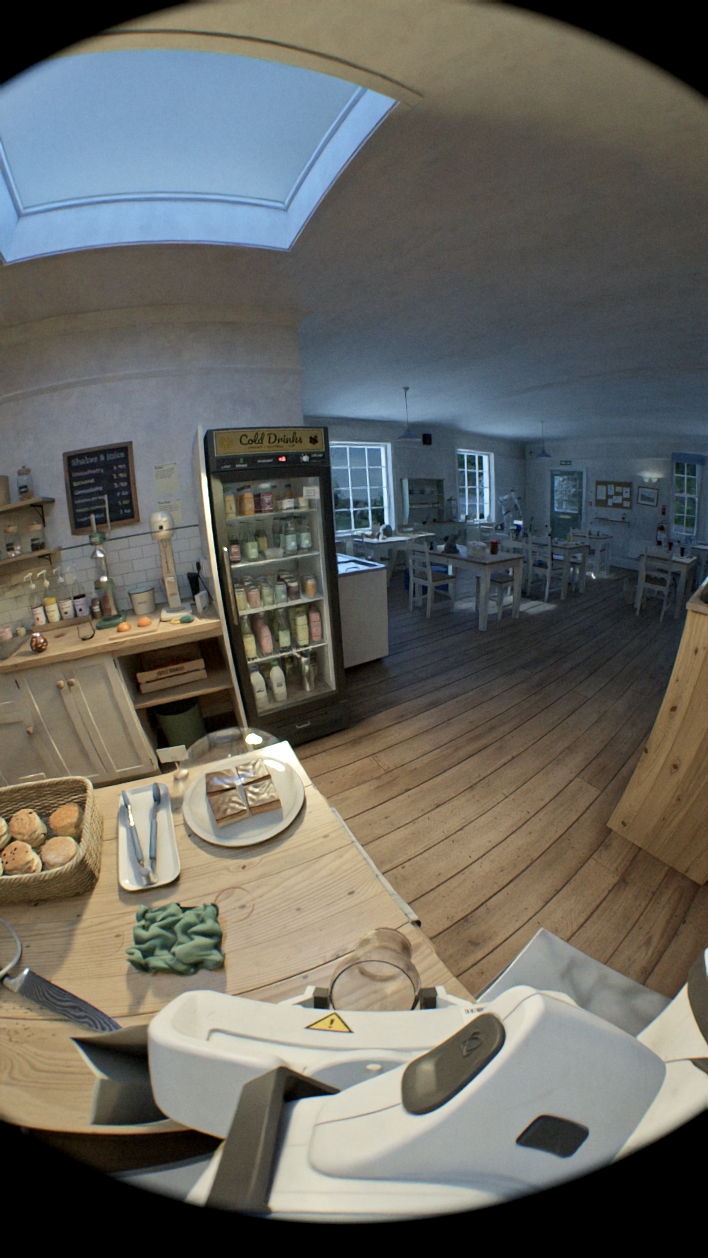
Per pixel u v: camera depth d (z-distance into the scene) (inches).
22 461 54.82
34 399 52.06
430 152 21.53
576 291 51.75
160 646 60.64
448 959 29.91
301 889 15.74
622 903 29.83
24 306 36.80
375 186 29.74
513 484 300.66
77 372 55.32
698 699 31.28
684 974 14.54
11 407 49.60
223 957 10.89
